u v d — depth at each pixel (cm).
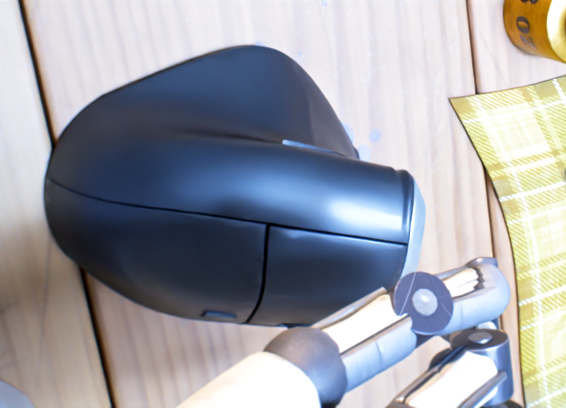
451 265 43.5
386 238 34.3
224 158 33.3
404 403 23.5
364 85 39.9
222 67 36.2
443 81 41.5
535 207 44.7
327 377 23.2
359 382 24.0
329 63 39.0
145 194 33.0
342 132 38.9
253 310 37.1
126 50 35.3
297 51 38.3
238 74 36.3
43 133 34.6
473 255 43.9
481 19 41.9
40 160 34.6
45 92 34.4
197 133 34.0
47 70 34.2
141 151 33.3
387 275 34.8
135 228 33.1
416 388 24.1
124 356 37.4
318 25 38.5
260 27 37.4
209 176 33.1
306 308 35.1
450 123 42.1
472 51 42.3
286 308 35.0
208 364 39.0
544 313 46.1
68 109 34.7
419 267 42.7
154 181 33.0
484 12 41.9
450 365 25.2
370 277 34.6
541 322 46.1
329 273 34.2
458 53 41.6
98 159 33.5
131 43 35.3
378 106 40.3
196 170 33.1
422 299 25.0
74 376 36.6
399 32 40.2
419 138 41.5
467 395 24.8
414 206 34.6
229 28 36.9
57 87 34.4
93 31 34.6
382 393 43.1
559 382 47.3
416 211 34.7
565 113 44.5
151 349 37.8
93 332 36.8
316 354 23.3
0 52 33.4
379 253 34.4
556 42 40.4
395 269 34.8
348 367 23.6
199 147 33.3
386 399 43.2
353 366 23.7
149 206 33.0
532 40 41.2
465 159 42.8
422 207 35.0
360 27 39.3
